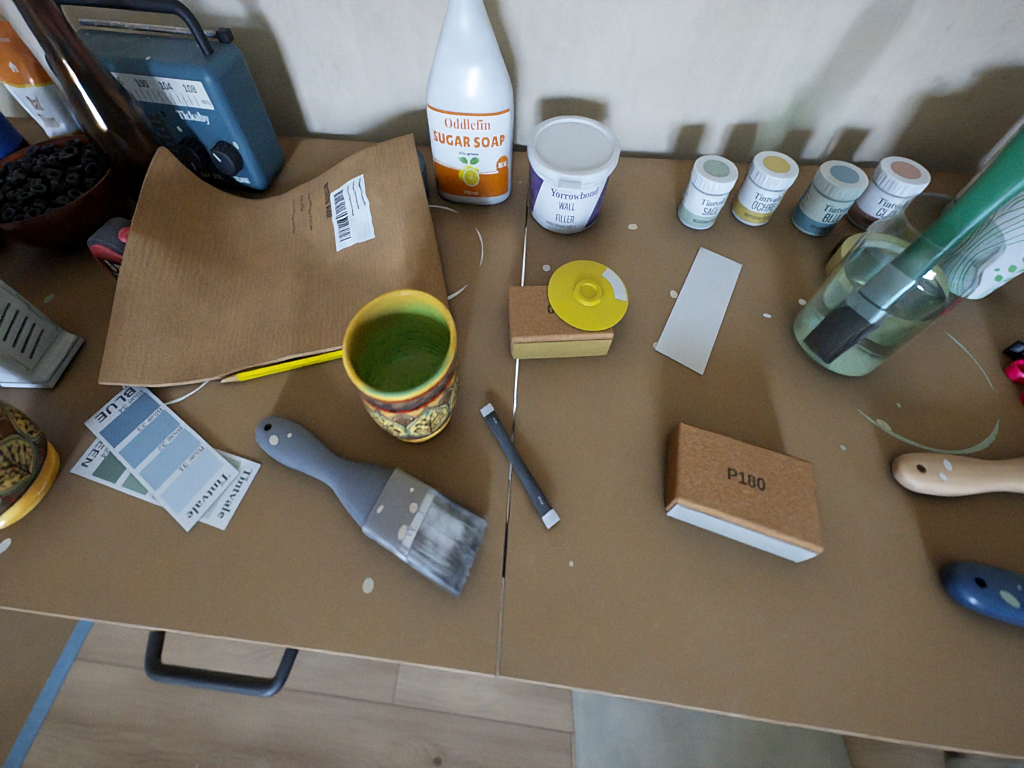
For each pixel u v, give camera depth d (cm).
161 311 39.0
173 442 34.6
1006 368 37.3
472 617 27.8
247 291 42.8
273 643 27.3
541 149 44.3
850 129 52.7
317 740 84.8
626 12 46.2
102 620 28.1
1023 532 30.3
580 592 28.5
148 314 38.3
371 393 26.8
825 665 26.3
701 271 44.3
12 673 91.5
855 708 25.2
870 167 55.9
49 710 88.1
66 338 38.9
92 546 30.6
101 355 39.6
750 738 83.6
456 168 47.2
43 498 32.5
